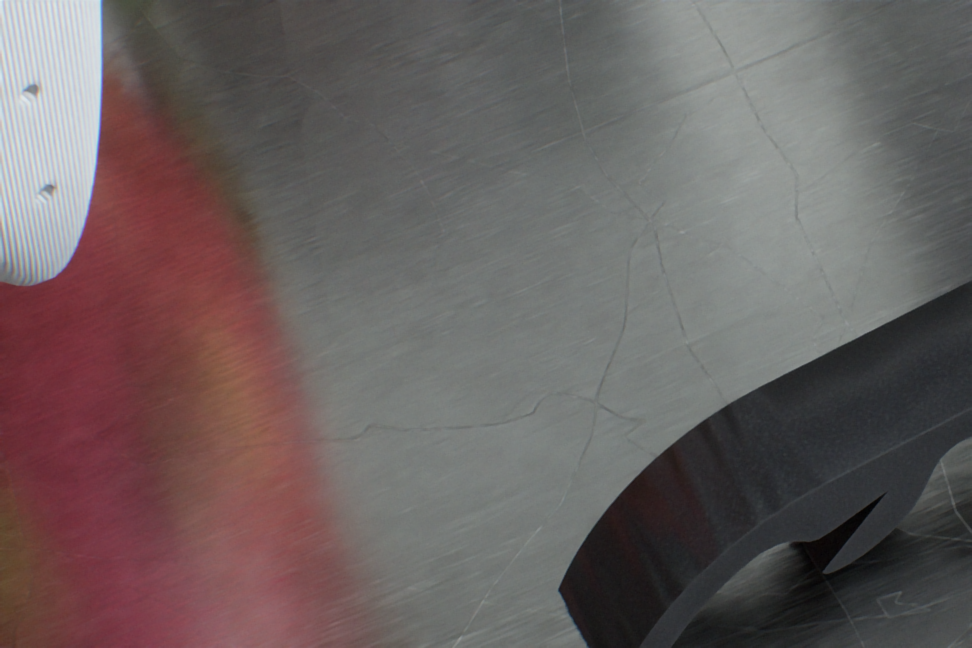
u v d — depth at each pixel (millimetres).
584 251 235
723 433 202
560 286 232
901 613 202
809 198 234
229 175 250
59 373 236
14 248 154
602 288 231
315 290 237
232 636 212
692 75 248
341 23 262
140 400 232
